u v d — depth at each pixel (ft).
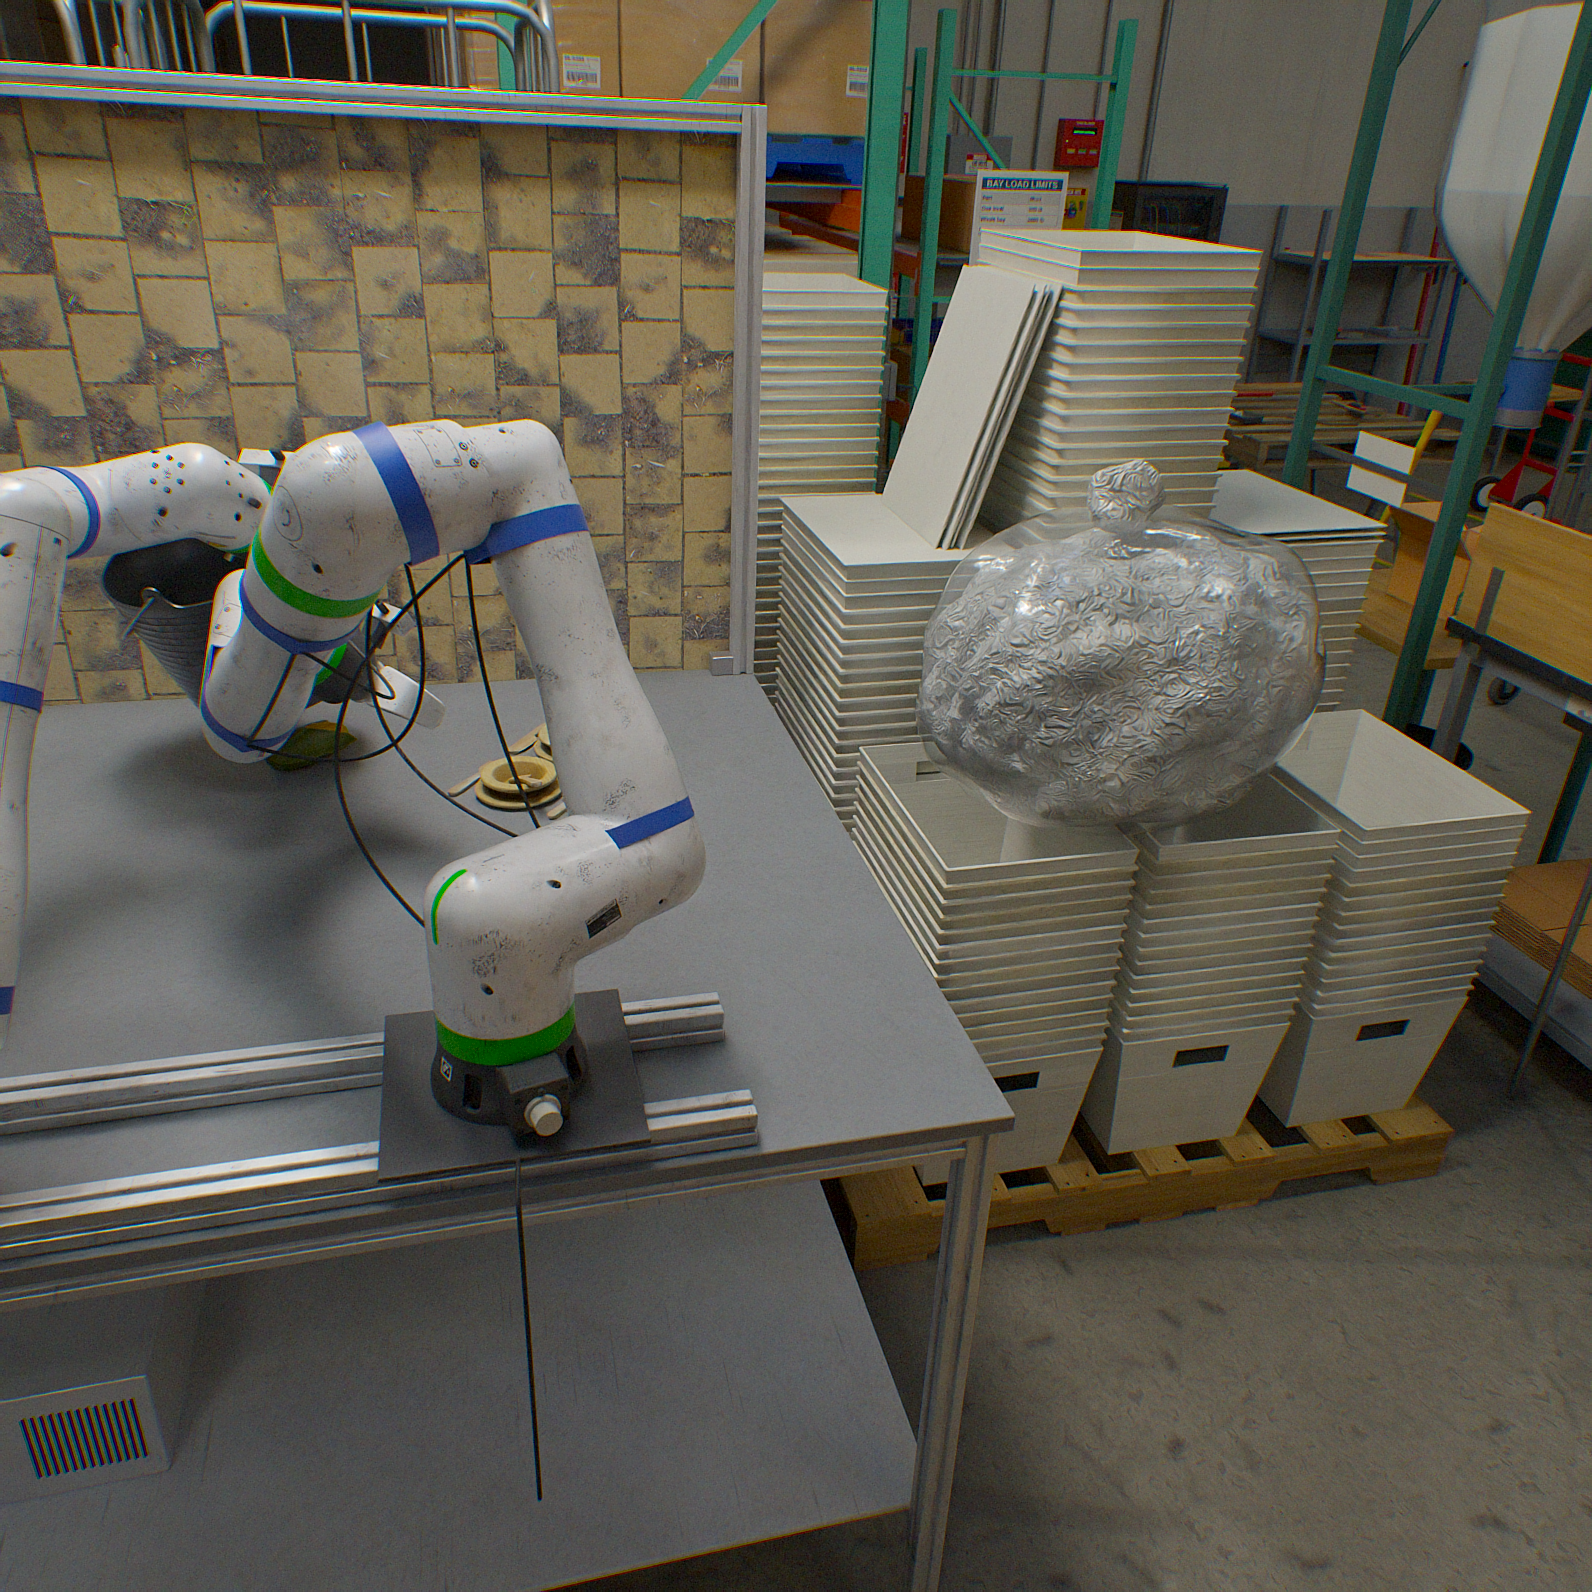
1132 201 24.128
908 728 8.041
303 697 4.702
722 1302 6.476
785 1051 4.730
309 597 3.986
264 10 8.871
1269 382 27.778
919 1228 7.613
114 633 7.118
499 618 7.599
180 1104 4.328
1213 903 7.158
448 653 7.619
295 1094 4.420
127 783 6.417
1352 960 7.646
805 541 8.262
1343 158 25.984
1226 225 26.011
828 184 12.562
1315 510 8.542
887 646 7.747
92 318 6.429
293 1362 6.093
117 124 6.107
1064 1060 7.429
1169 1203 8.052
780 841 6.131
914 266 13.472
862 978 5.158
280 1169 3.960
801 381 8.592
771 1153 4.267
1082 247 8.449
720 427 7.410
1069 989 7.172
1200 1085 7.871
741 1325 6.357
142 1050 4.616
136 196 6.249
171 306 6.485
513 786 6.288
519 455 4.119
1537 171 8.650
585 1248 6.753
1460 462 9.460
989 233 8.138
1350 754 8.824
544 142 6.556
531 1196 4.098
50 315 6.382
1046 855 7.811
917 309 13.519
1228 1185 8.109
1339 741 8.772
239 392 6.730
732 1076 4.595
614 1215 6.963
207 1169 3.929
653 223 6.845
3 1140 4.201
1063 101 24.205
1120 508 6.538
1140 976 7.291
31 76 5.875
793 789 6.623
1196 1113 8.015
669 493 7.510
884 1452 5.782
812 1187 7.198
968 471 7.635
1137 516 6.553
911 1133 4.382
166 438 6.745
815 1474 5.676
